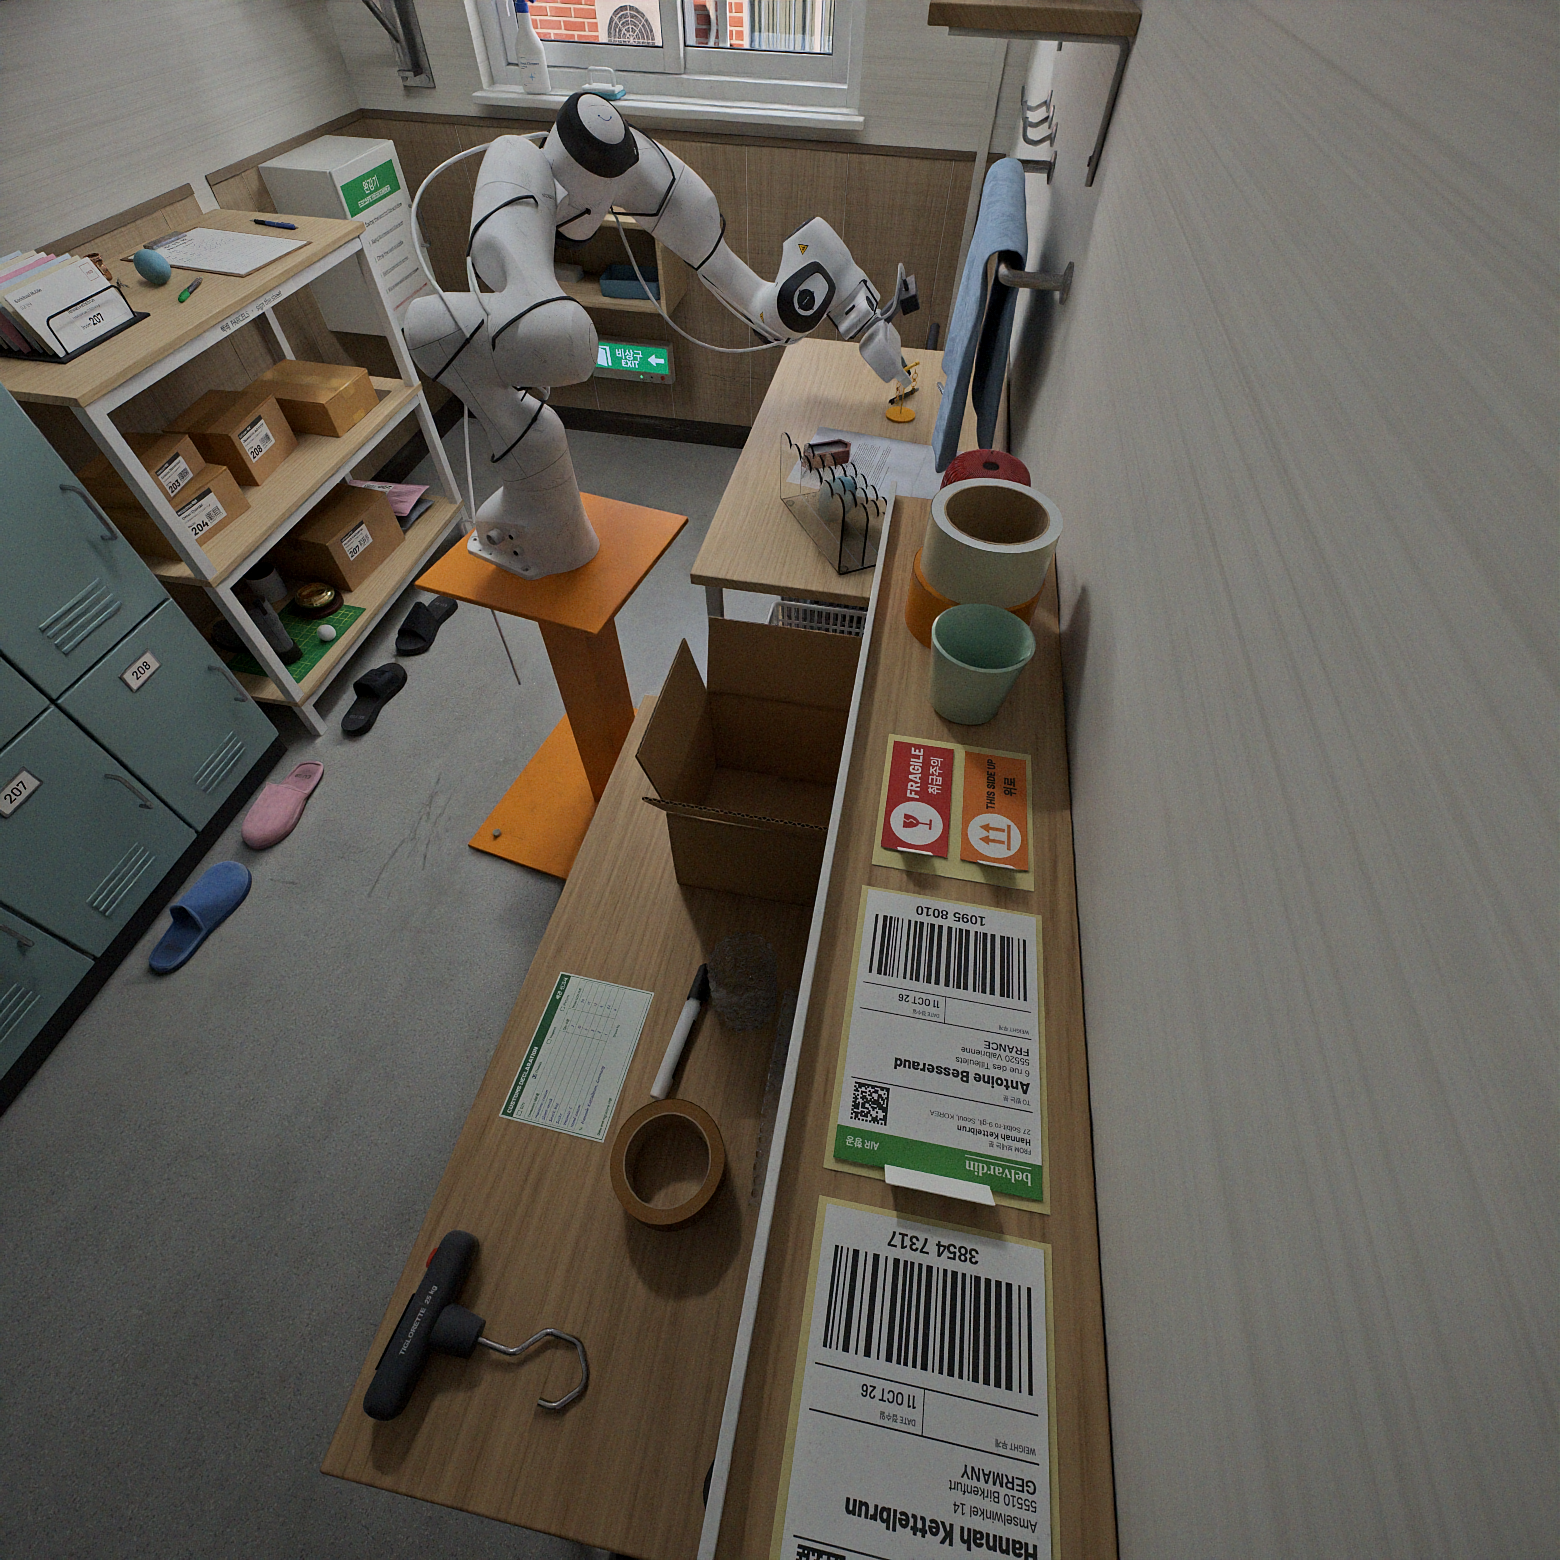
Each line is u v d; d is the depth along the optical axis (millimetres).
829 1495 287
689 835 769
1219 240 391
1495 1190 154
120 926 1515
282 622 2025
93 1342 1177
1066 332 787
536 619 1176
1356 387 248
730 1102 716
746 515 1285
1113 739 435
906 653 583
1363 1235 187
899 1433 299
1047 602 624
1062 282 816
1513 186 192
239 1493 1074
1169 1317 273
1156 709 377
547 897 1673
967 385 982
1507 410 183
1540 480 170
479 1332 593
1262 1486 210
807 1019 403
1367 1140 191
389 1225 1281
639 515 1346
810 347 1698
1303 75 323
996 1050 393
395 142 2304
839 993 413
